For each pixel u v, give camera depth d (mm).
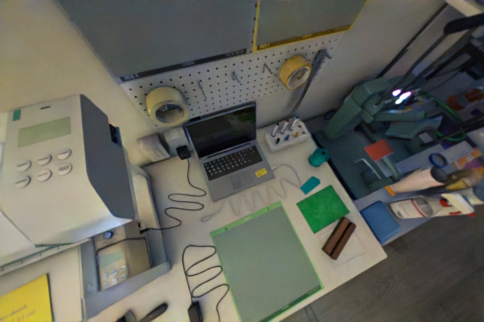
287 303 603
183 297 594
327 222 718
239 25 369
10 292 267
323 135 965
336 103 1012
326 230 707
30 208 194
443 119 1105
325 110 1038
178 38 345
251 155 800
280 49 490
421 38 763
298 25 427
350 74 793
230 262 642
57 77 357
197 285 610
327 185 784
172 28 326
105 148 264
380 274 1454
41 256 270
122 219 246
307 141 869
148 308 578
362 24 557
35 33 290
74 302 268
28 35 289
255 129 774
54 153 211
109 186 239
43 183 197
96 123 264
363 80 894
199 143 705
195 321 537
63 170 202
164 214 696
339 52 632
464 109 1095
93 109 270
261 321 580
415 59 917
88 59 351
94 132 250
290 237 687
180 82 456
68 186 200
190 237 668
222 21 349
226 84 525
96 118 269
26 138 216
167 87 442
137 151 674
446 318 1360
